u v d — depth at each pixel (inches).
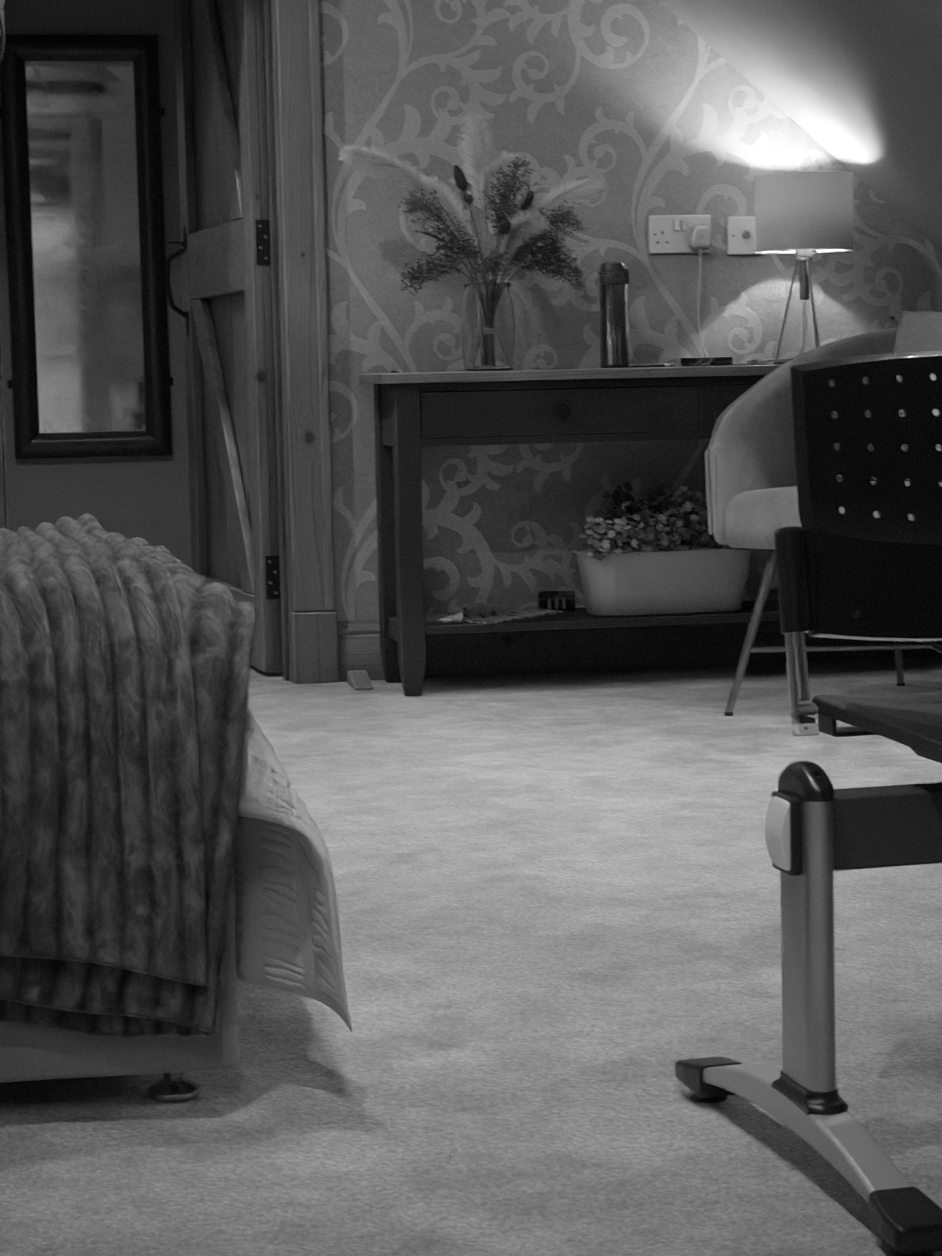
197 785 93.00
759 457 202.30
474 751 186.94
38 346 275.71
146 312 277.08
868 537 93.77
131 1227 84.03
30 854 92.39
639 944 123.41
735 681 202.67
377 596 231.48
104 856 93.02
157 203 275.90
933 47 195.38
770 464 203.25
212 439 258.28
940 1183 86.78
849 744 186.49
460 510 232.18
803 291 229.54
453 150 229.17
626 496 227.67
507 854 146.98
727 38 227.24
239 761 93.73
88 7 274.05
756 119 234.00
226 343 249.38
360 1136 93.42
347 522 230.38
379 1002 113.15
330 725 202.38
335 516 230.13
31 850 92.37
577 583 234.78
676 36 231.96
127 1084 100.97
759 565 237.81
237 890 98.75
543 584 234.20
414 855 147.29
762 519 197.94
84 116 274.47
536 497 233.36
